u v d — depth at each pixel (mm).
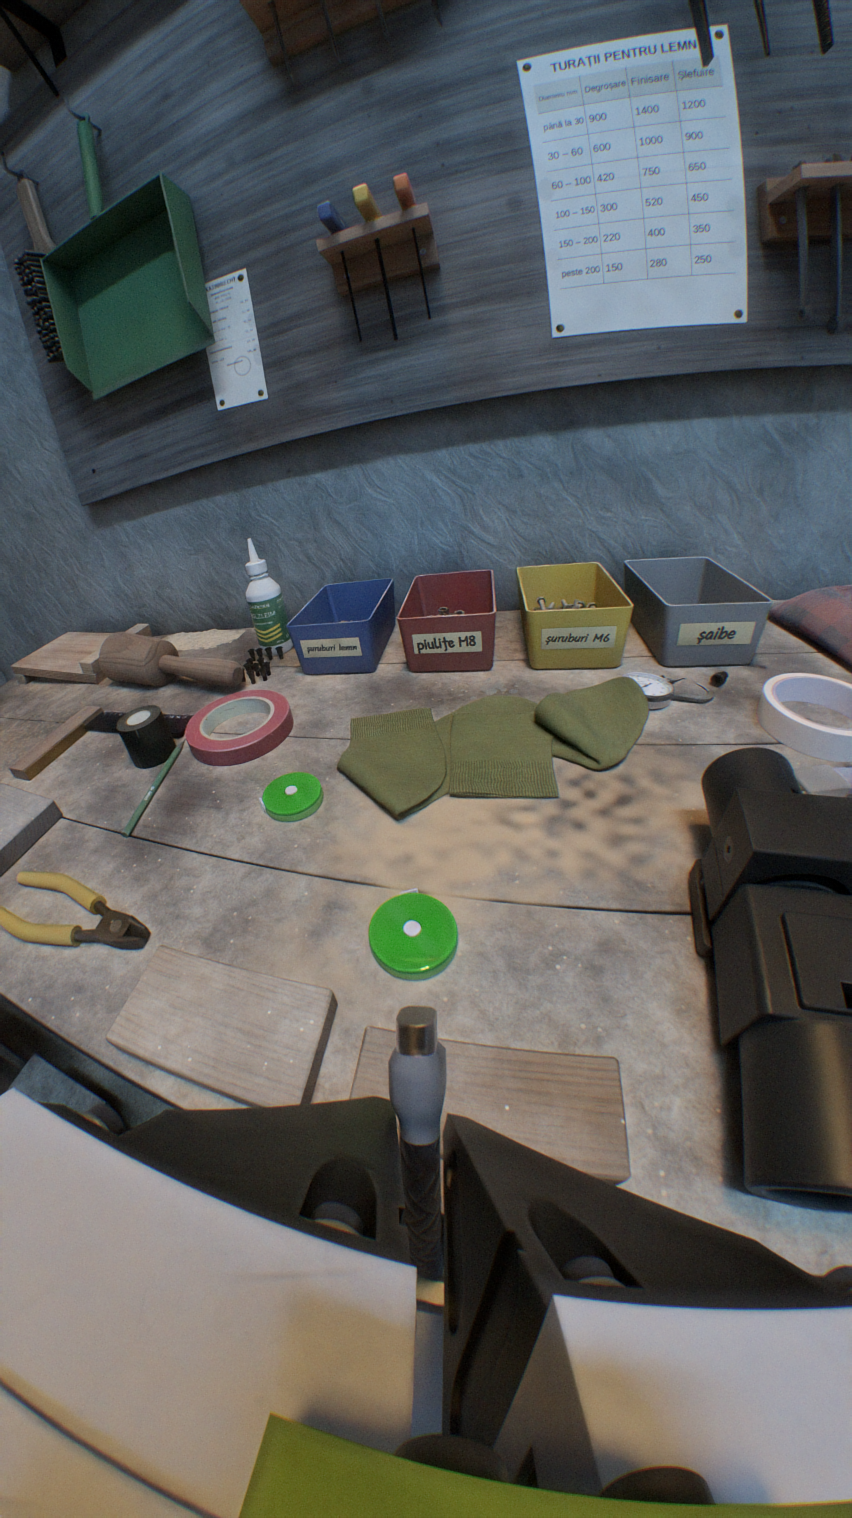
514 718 366
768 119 209
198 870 308
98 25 350
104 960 251
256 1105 158
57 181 465
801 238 230
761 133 219
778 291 283
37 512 834
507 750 334
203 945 251
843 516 364
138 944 252
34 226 481
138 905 288
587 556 521
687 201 279
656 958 176
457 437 513
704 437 400
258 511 664
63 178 461
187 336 504
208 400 573
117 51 350
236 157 397
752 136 224
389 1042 167
